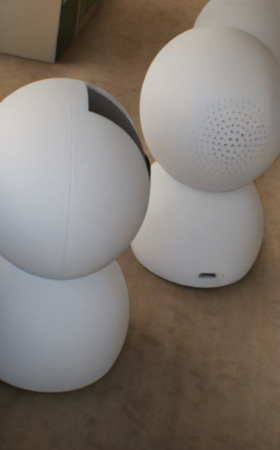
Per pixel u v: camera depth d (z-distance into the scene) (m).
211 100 0.463
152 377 0.445
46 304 0.409
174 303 0.496
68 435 0.406
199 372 0.453
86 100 0.393
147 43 0.795
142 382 0.441
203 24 0.677
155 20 0.844
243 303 0.505
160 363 0.454
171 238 0.497
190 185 0.495
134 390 0.436
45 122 0.383
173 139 0.474
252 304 0.506
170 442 0.411
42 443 0.400
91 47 0.770
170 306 0.493
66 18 0.732
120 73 0.735
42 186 0.378
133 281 0.507
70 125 0.383
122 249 0.407
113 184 0.386
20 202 0.381
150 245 0.505
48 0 0.708
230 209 0.498
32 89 0.399
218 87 0.464
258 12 0.663
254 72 0.470
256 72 0.470
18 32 0.722
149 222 0.504
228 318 0.492
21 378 0.419
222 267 0.503
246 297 0.510
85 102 0.392
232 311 0.498
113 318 0.425
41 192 0.378
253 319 0.495
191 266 0.500
